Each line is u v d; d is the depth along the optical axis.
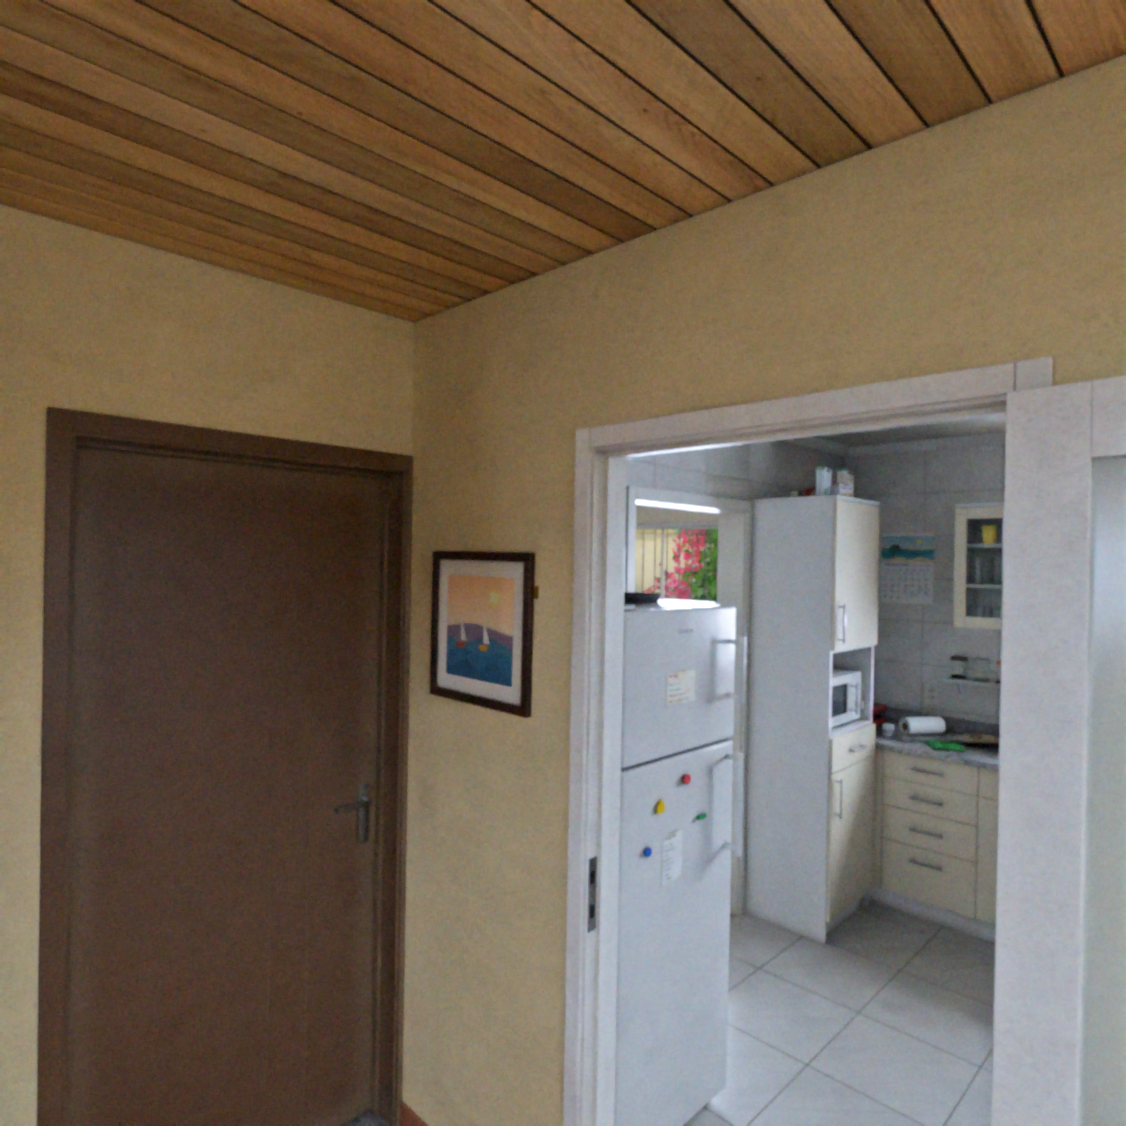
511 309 2.044
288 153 1.392
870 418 1.357
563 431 1.895
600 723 1.846
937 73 1.133
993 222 1.203
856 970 3.338
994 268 1.201
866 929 3.717
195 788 2.031
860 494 4.608
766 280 1.492
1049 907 1.070
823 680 3.585
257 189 1.532
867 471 4.579
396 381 2.337
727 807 2.495
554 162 1.410
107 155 1.409
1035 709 1.087
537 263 1.890
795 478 4.222
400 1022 2.366
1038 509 1.088
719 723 2.452
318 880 2.294
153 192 1.552
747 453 3.846
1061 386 1.068
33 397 1.662
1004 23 1.025
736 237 1.542
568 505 1.879
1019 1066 1.096
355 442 2.238
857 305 1.360
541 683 1.941
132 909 1.923
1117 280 1.086
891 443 4.426
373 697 2.424
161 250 1.846
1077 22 1.020
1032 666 1.091
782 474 4.113
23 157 1.420
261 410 2.032
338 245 1.802
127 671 1.908
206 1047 2.060
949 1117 2.451
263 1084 2.177
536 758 1.951
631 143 1.340
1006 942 1.112
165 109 1.260
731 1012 3.009
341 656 2.340
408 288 2.082
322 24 1.053
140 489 1.924
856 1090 2.571
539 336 1.963
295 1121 2.249
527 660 1.952
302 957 2.259
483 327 2.129
